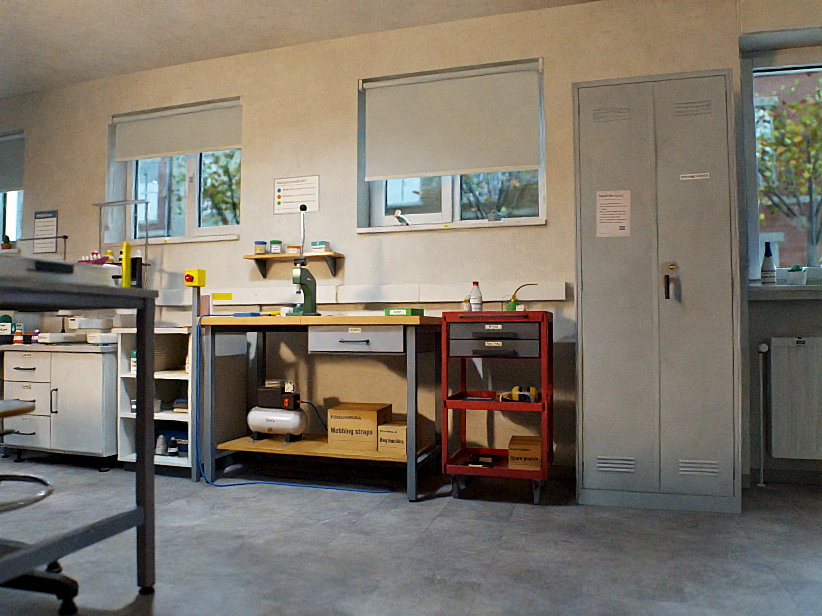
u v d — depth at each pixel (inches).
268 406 126.48
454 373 131.87
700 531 90.39
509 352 105.16
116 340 137.46
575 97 108.47
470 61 133.07
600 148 106.95
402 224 136.04
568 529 92.59
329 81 142.88
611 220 106.02
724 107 101.14
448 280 132.93
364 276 138.65
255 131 148.26
